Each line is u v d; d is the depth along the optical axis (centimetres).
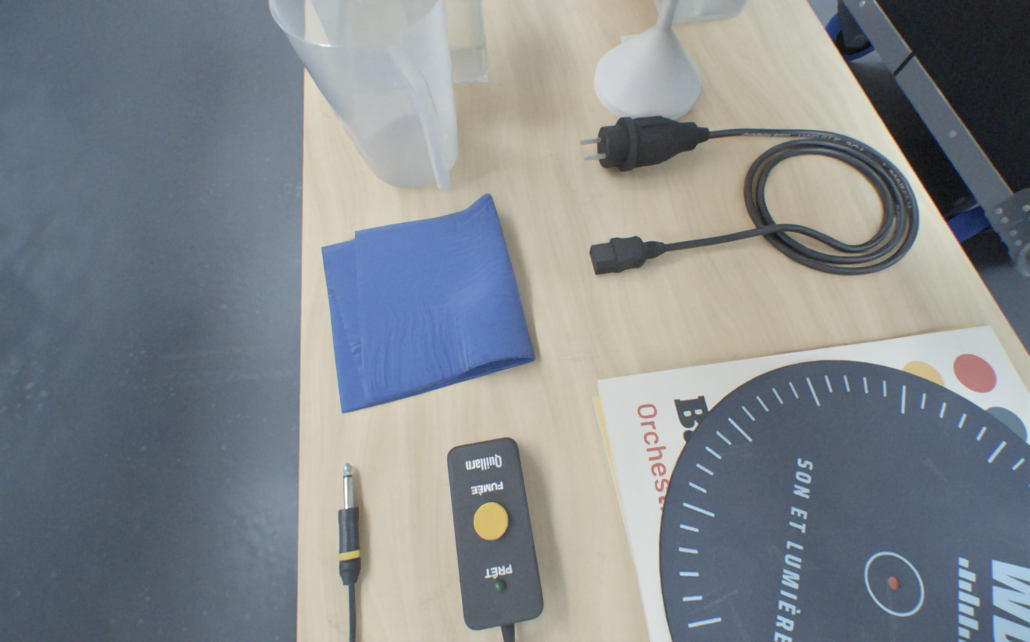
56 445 54.3
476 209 37.9
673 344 35.1
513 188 40.9
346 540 29.0
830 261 37.1
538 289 37.0
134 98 75.7
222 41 80.7
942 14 51.0
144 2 85.0
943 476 29.9
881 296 36.4
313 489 31.4
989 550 28.2
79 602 48.1
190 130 72.9
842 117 43.5
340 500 31.1
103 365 58.0
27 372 57.8
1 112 74.9
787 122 43.4
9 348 59.1
